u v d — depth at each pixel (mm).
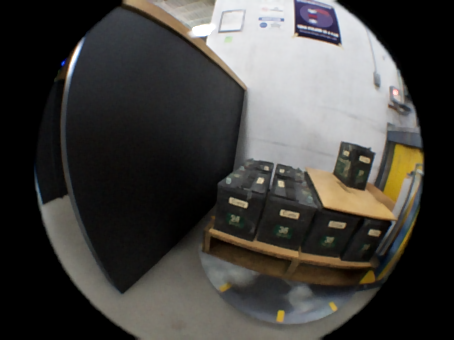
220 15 1081
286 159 1222
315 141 1106
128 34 228
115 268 334
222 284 476
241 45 1115
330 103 992
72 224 539
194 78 551
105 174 302
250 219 525
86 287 264
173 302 393
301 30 893
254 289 464
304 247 490
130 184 388
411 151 495
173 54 403
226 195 536
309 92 1034
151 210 494
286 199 482
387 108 774
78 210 230
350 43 752
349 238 437
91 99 220
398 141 638
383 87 738
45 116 432
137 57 290
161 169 510
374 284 358
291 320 315
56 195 641
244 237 551
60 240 378
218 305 417
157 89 399
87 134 235
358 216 393
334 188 571
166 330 266
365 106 873
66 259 310
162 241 581
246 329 320
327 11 702
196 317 352
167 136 502
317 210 477
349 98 918
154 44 319
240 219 538
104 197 306
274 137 1218
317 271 521
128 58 267
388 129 775
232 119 1086
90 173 260
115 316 225
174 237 671
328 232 446
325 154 1096
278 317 336
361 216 402
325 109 1019
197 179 787
